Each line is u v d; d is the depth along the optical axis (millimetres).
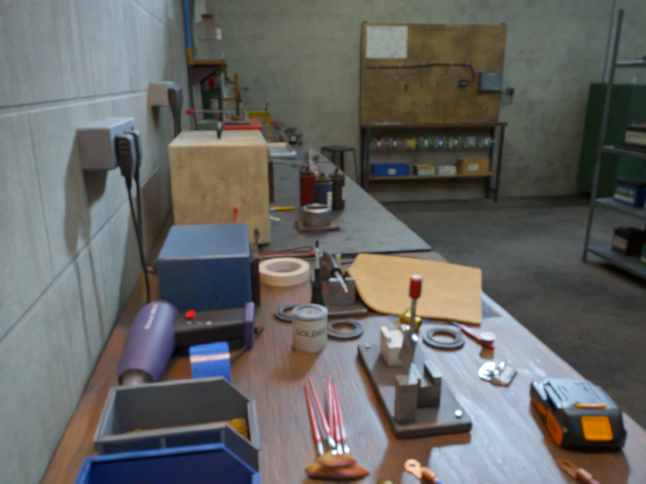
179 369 805
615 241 3818
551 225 4980
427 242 4474
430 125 5527
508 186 6141
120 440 536
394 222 1626
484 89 5626
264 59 5339
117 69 1091
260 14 5213
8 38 566
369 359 801
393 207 5695
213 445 524
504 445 636
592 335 2848
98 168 811
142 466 514
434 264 1231
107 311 921
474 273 1194
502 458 615
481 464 605
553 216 5304
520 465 603
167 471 520
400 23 5390
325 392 745
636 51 5906
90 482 505
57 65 720
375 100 5575
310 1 5248
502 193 6155
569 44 5768
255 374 791
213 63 2823
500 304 3242
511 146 6006
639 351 2680
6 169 546
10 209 551
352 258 1301
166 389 631
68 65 768
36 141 632
